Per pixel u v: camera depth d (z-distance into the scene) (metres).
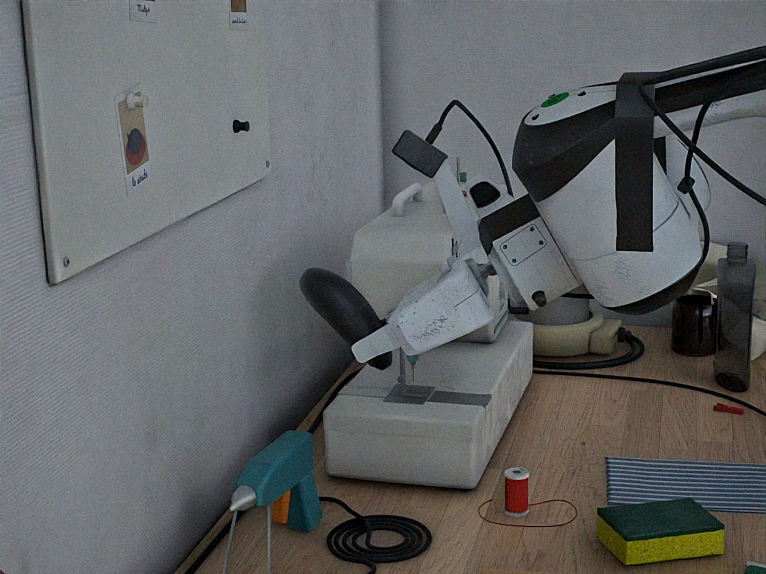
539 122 0.908
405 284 1.281
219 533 1.214
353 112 1.760
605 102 0.892
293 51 1.484
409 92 1.903
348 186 1.748
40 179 0.907
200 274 1.225
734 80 0.833
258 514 1.269
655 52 1.799
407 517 1.254
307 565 1.159
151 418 1.124
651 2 1.783
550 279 1.018
